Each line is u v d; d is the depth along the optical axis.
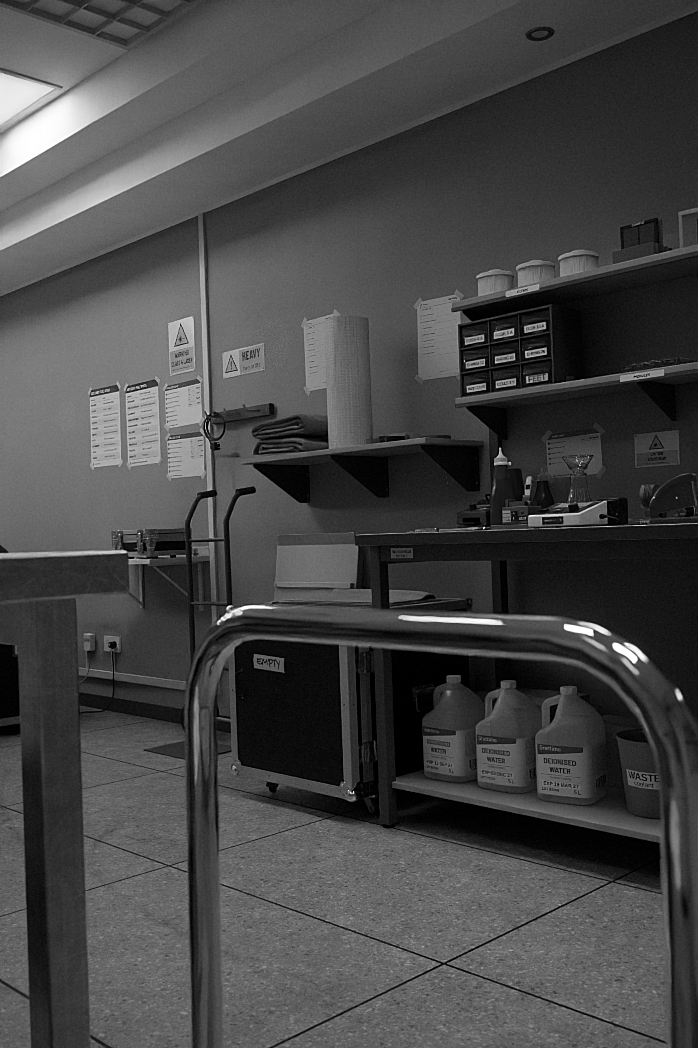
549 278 3.296
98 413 5.591
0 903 2.630
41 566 0.882
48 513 6.002
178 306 5.050
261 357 4.603
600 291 3.278
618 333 3.287
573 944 2.244
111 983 2.131
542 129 3.523
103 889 2.708
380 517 4.099
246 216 4.665
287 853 2.957
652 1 3.098
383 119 3.913
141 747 4.540
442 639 0.608
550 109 3.499
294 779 3.392
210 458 4.860
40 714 0.915
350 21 3.560
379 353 4.088
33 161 4.757
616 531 2.535
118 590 0.934
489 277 3.396
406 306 3.981
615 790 2.978
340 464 3.911
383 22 3.469
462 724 3.123
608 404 3.317
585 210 3.408
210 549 4.871
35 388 6.089
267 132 3.999
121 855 2.994
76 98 4.430
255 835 3.145
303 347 4.406
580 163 3.419
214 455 4.864
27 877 0.936
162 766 4.146
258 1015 1.965
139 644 5.345
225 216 4.774
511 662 3.653
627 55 3.289
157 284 5.175
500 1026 1.888
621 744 2.734
